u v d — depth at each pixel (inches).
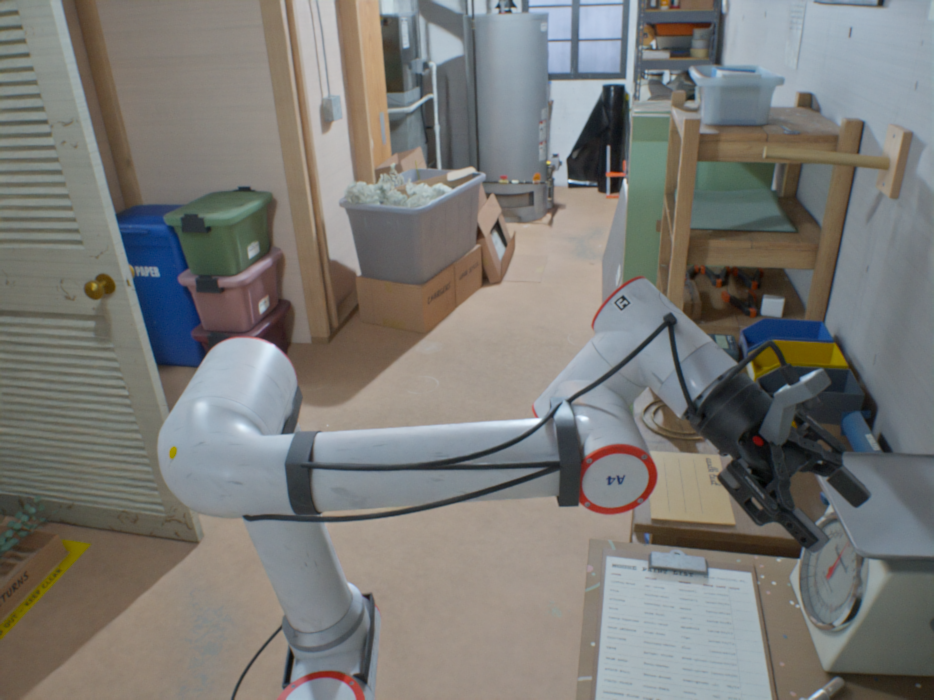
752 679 34.04
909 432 48.32
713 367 26.09
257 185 130.65
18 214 72.96
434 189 144.49
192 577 85.94
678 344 26.68
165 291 127.80
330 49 144.49
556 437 25.33
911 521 31.56
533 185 212.41
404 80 199.66
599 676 34.66
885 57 56.25
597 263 180.94
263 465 24.93
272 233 134.72
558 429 25.46
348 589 36.91
